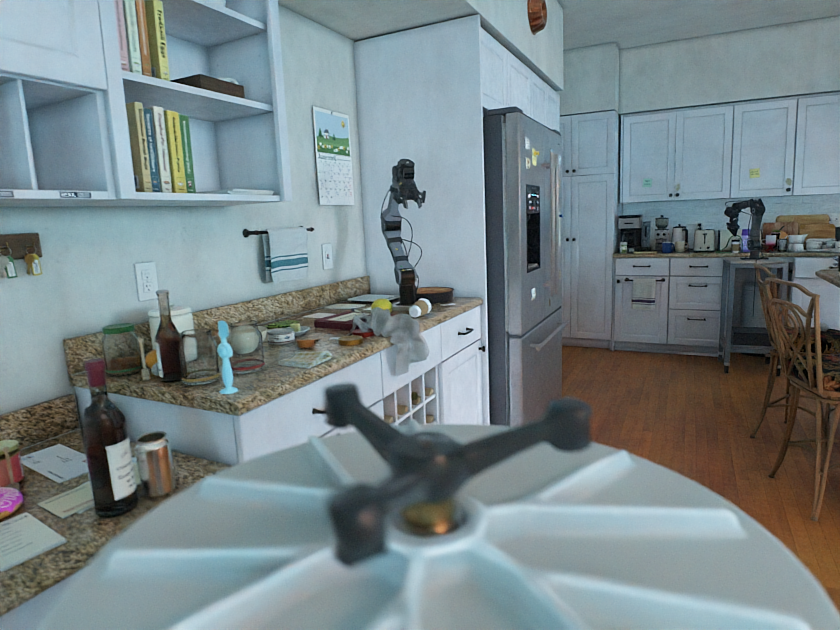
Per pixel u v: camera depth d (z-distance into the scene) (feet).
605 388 12.941
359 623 0.949
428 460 1.034
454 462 1.052
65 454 4.237
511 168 7.896
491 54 8.437
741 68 14.328
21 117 3.507
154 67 4.561
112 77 3.963
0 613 2.553
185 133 4.792
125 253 5.235
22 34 3.411
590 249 16.191
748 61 14.228
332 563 1.058
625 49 15.533
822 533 6.783
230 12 5.088
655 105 15.436
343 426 1.301
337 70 8.230
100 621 0.972
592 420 10.982
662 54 15.126
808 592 0.963
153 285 5.514
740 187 14.902
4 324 4.298
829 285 13.508
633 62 15.498
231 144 6.041
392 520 1.123
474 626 0.930
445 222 8.372
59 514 3.303
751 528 1.172
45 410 4.543
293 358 4.898
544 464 1.532
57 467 4.000
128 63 4.249
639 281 15.367
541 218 9.076
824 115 13.749
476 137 7.914
